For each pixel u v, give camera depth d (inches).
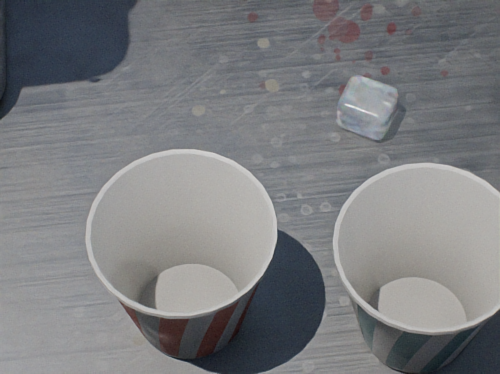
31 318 27.09
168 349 26.04
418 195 25.60
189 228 26.76
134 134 29.23
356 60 30.12
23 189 28.59
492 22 30.61
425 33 30.47
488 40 30.36
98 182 28.65
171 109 29.54
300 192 28.46
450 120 29.30
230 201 25.82
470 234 25.82
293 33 30.52
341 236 24.62
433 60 30.10
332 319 27.00
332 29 30.56
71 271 27.61
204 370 26.49
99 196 24.86
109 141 29.16
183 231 26.82
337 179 28.60
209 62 30.15
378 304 27.02
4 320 27.08
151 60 30.20
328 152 28.94
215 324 24.71
